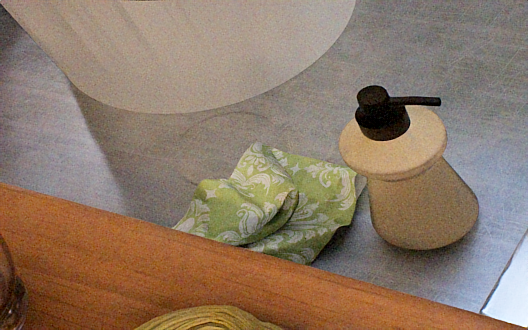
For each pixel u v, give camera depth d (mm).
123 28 939
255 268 622
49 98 1100
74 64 1019
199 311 570
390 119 782
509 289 671
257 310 605
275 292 609
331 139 984
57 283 649
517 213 893
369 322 584
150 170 1013
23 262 664
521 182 909
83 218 673
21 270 661
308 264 911
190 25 942
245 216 882
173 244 645
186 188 991
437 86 990
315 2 1001
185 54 970
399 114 783
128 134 1046
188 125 1035
